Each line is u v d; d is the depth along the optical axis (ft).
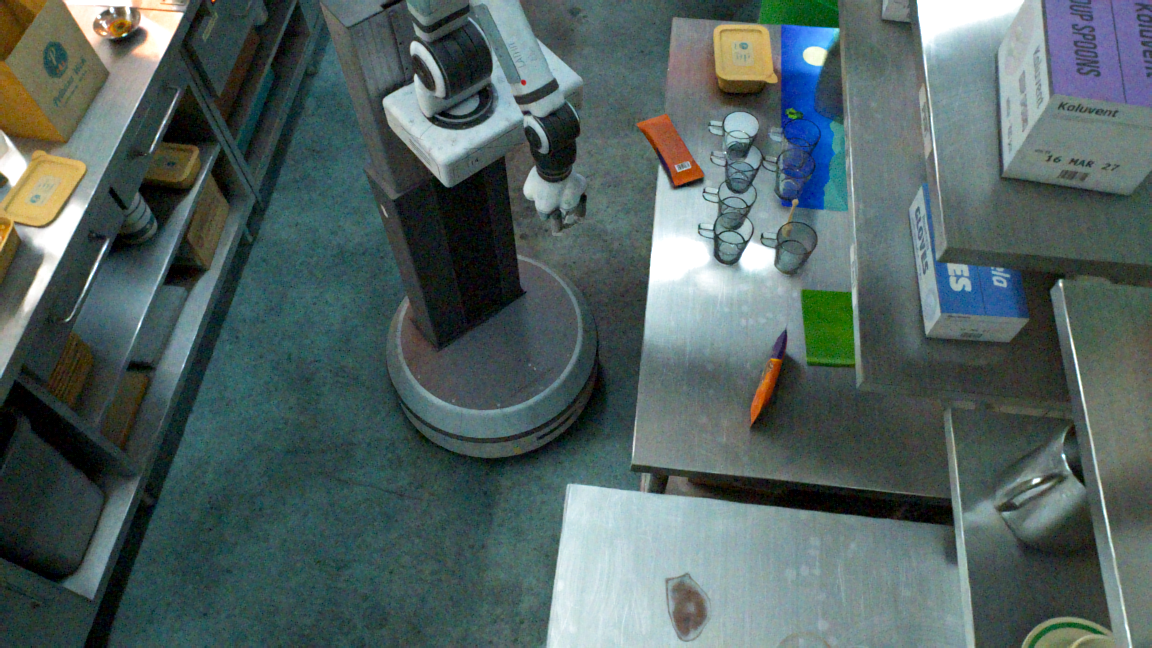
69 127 6.402
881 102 4.900
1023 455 3.521
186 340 8.217
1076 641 2.953
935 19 3.674
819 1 7.467
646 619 4.726
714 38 6.720
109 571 7.210
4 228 5.844
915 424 5.290
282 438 8.378
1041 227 3.126
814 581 4.822
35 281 5.784
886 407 5.349
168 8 7.121
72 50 6.317
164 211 7.934
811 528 4.972
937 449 5.208
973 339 4.115
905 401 5.368
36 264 5.853
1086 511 2.994
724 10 11.363
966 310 3.943
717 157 6.365
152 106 7.052
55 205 6.077
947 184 3.228
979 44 3.598
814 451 5.208
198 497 8.087
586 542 4.941
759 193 6.194
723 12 11.344
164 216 7.905
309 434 8.397
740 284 5.808
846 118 4.878
